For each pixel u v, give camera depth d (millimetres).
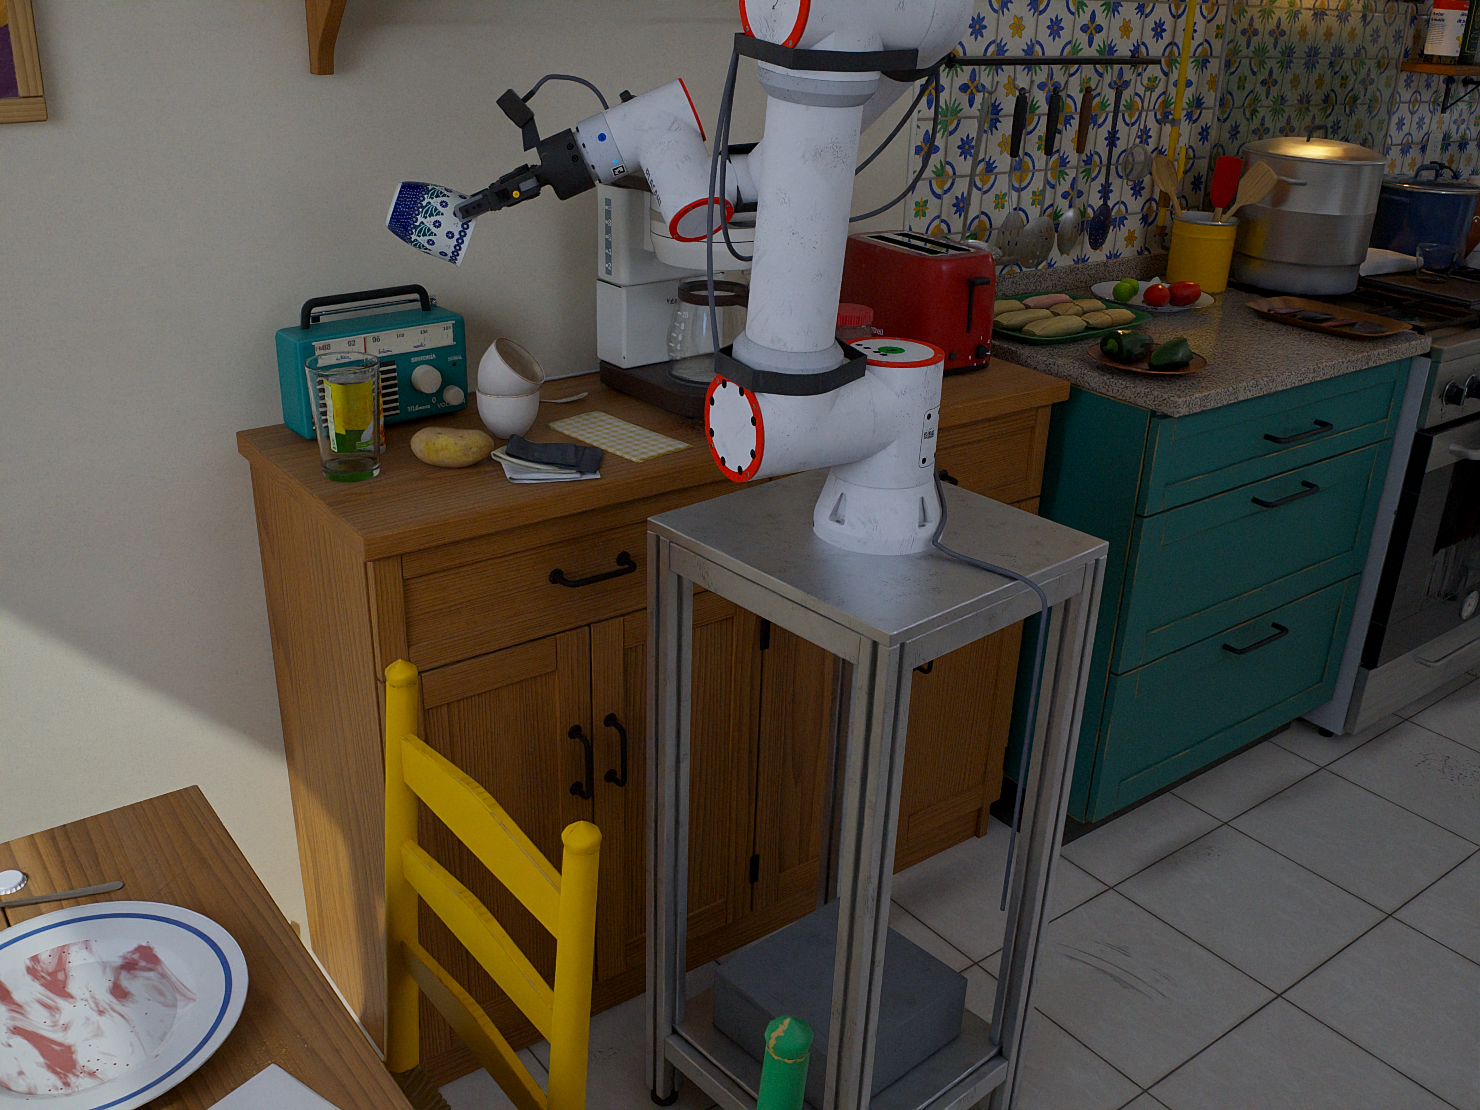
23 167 1560
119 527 1778
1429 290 2802
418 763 1216
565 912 1021
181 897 1154
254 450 1772
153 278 1695
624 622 1807
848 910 1476
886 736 1368
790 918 2300
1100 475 2220
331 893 2015
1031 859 1720
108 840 1224
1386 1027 2102
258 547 1909
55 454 1696
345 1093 960
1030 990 1805
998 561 1486
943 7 1225
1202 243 2720
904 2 1201
